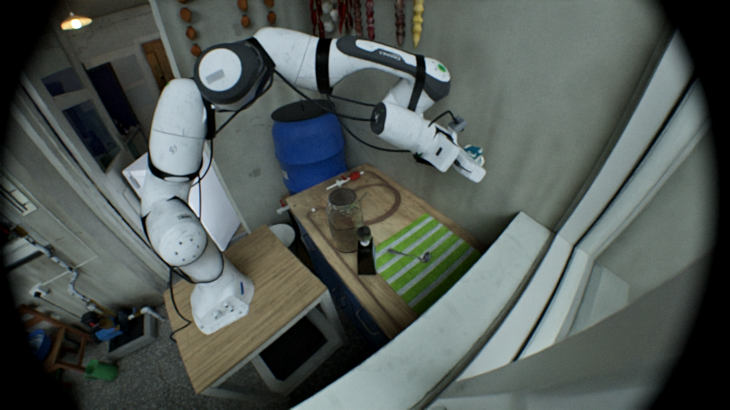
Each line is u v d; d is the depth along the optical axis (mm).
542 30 329
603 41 250
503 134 527
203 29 750
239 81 296
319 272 1337
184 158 342
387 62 371
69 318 834
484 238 732
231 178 1232
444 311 382
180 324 515
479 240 752
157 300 1247
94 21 1841
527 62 390
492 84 489
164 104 298
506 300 379
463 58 519
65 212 676
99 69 1783
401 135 442
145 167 1187
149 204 354
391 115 423
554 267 394
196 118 338
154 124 304
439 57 577
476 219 734
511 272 426
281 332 552
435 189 854
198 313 488
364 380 300
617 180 303
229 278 523
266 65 328
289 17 941
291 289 623
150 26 2387
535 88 404
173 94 299
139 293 1130
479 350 316
